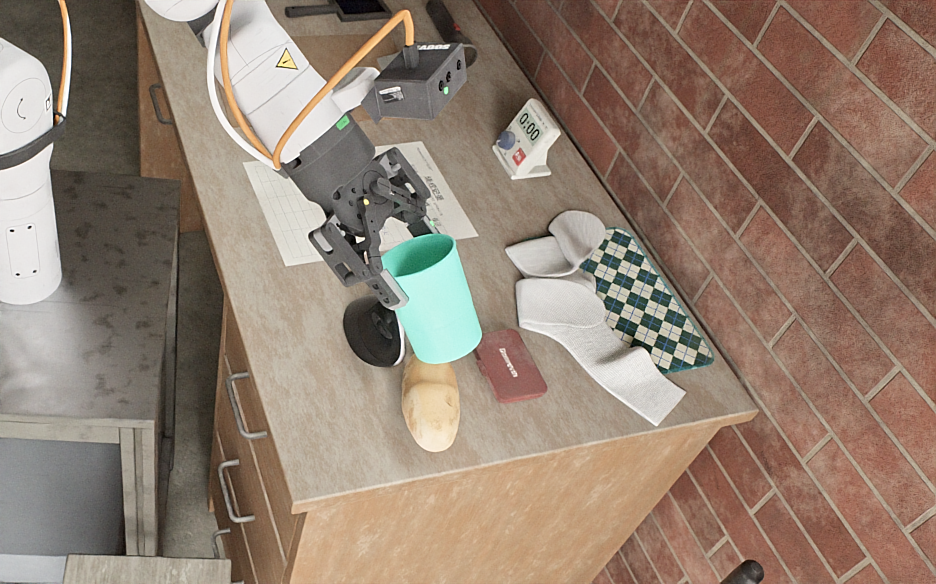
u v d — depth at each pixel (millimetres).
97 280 1156
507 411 1081
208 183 1272
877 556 1006
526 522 1251
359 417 1050
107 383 1058
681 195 1227
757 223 1106
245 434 1171
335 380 1080
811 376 1059
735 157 1125
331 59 1493
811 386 1061
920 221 902
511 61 1559
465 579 1357
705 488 1264
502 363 1107
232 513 1345
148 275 1171
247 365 1096
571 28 1412
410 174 850
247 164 1307
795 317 1070
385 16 1592
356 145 776
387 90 687
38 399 1033
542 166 1373
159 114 1476
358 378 1086
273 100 755
